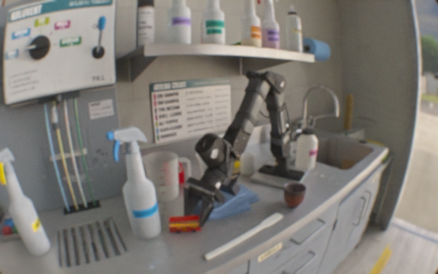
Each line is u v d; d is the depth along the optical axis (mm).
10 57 395
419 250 1169
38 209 614
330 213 821
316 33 1553
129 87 918
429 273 870
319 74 1658
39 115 578
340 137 1447
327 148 1488
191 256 519
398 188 1476
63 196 640
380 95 1596
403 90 1389
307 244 770
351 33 1686
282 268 708
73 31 498
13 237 433
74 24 493
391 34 1347
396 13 1229
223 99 1192
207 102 1143
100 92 692
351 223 1084
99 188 753
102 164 746
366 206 1214
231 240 579
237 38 1166
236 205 722
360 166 974
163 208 733
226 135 699
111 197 783
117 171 784
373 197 1287
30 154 577
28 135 563
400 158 1501
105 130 730
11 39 380
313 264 896
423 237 1291
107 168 759
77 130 640
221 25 652
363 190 1056
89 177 724
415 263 1058
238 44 952
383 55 1477
